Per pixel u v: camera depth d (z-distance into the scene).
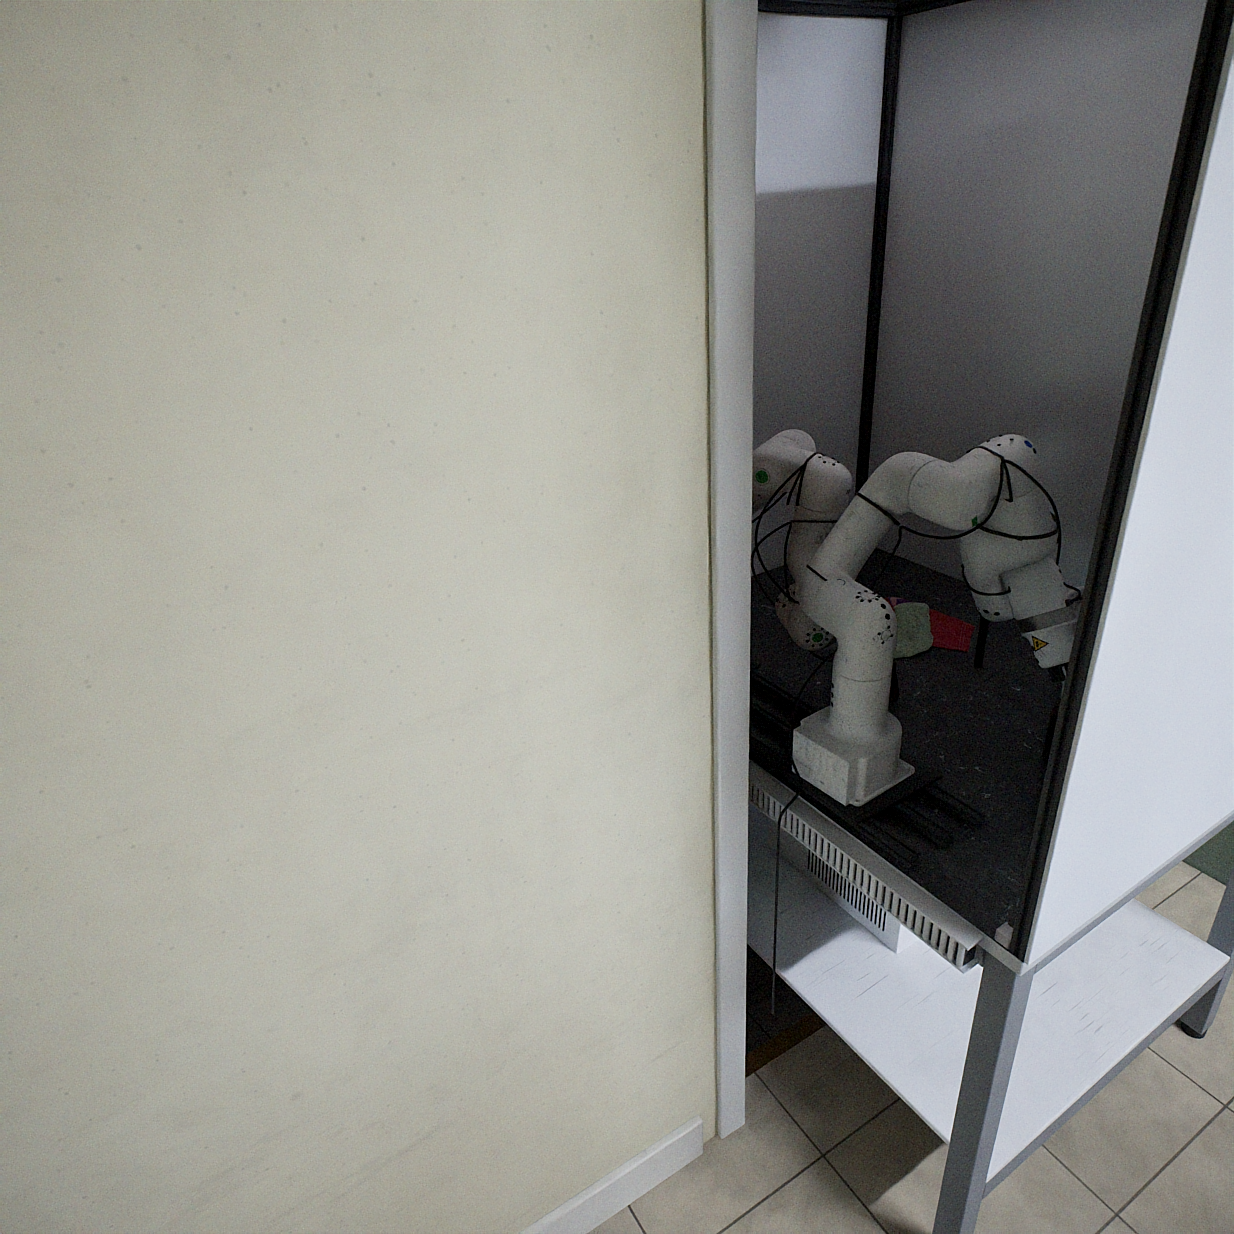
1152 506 0.738
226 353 0.678
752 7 0.787
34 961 0.774
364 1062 1.030
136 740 0.750
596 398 0.866
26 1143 0.836
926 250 1.707
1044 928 0.955
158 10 0.581
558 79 0.734
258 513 0.735
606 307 0.835
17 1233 0.867
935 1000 1.493
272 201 0.656
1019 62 1.451
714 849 1.235
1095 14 1.333
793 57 1.534
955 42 1.535
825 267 1.745
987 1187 1.243
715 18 0.773
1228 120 0.596
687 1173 1.482
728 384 0.929
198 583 0.730
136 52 0.583
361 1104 1.052
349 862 0.914
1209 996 1.597
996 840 1.151
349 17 0.639
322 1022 0.974
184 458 0.689
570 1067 1.244
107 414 0.651
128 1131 0.892
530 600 0.913
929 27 1.568
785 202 1.636
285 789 0.843
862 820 1.165
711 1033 1.409
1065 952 1.568
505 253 0.764
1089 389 1.511
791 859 1.796
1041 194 1.483
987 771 1.282
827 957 1.587
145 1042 0.864
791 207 1.647
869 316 1.850
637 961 1.236
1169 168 1.309
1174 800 1.035
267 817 0.844
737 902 1.289
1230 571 0.879
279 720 0.814
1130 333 1.426
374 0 0.644
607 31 0.741
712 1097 1.485
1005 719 1.398
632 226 0.819
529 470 0.856
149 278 0.633
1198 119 0.604
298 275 0.684
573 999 1.192
